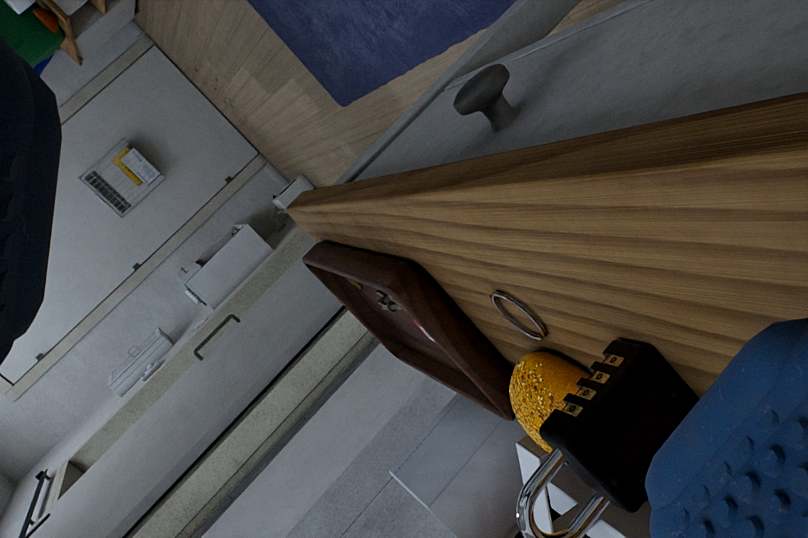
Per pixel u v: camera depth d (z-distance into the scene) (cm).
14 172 6.2
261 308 294.6
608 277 23.5
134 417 379.2
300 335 225.4
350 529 86.3
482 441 54.1
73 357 437.7
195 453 216.5
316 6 229.5
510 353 41.0
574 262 24.5
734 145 15.5
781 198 14.7
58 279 431.7
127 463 256.7
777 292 17.4
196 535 219.4
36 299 7.5
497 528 52.9
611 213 20.1
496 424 54.5
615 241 21.2
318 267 51.9
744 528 7.4
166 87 445.6
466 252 32.3
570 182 20.6
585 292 25.9
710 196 16.3
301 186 426.7
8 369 425.9
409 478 54.6
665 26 30.2
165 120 446.7
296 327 235.3
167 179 449.4
